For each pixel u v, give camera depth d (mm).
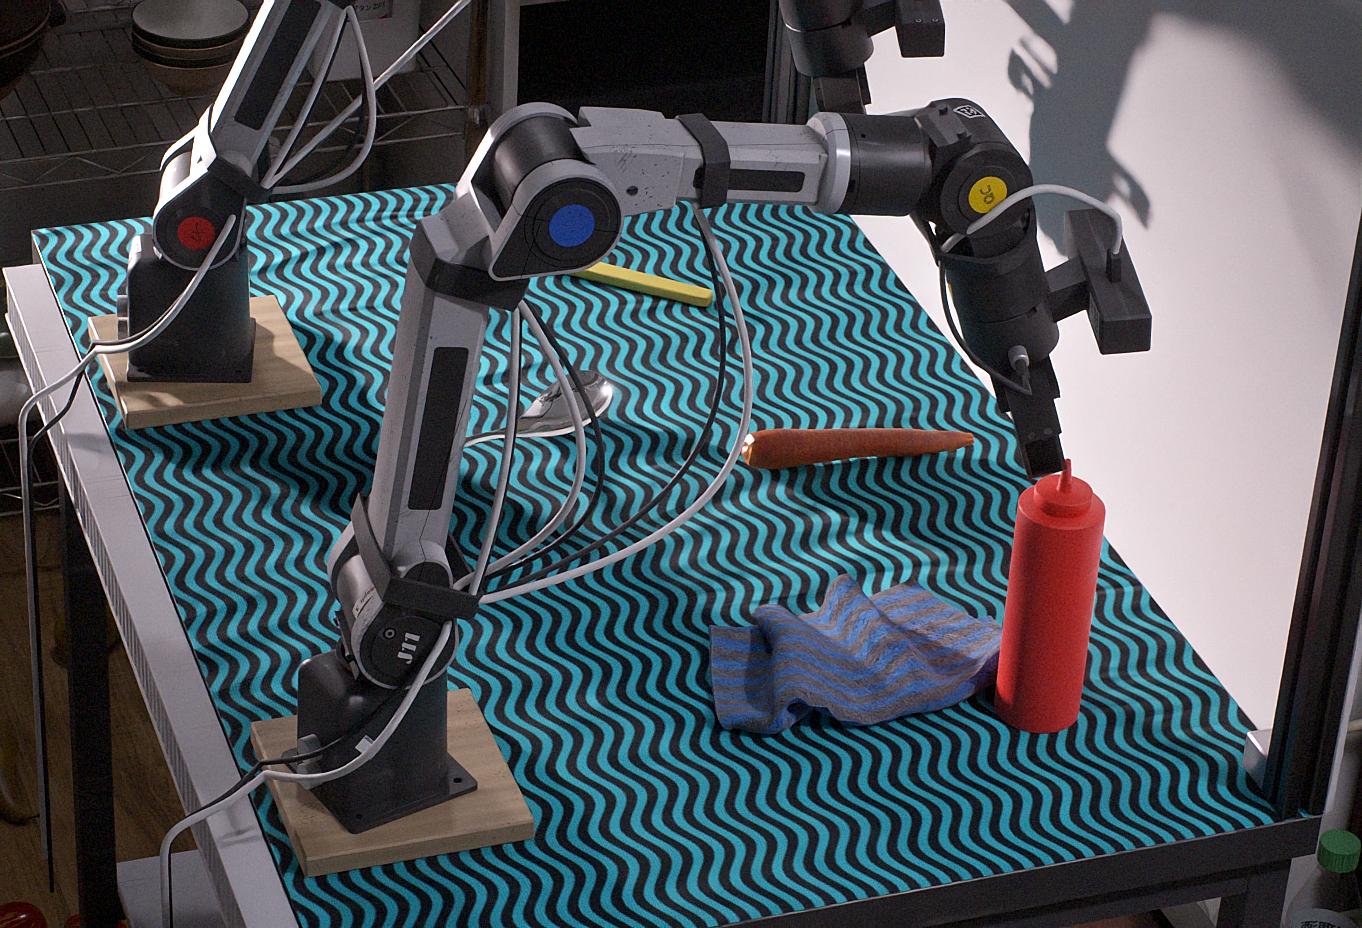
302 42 2432
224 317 2538
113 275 2706
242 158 2469
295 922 2067
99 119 4070
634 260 2772
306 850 2095
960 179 2019
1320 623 2120
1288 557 2208
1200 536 2322
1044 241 2497
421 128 4051
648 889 2107
